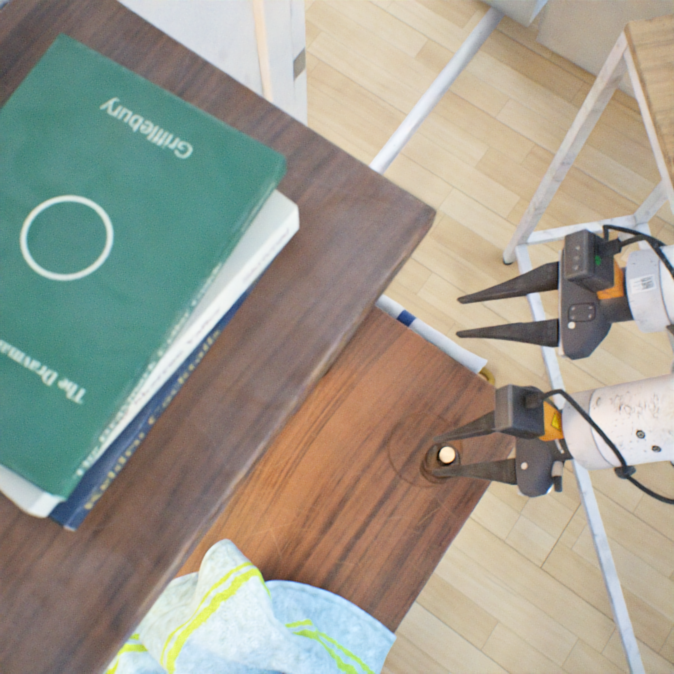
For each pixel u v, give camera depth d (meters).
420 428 1.114
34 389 0.471
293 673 0.948
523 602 1.895
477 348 2.055
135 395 0.484
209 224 0.498
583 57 2.228
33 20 0.617
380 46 2.288
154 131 0.514
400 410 1.121
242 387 0.542
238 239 0.508
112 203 0.501
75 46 0.531
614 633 1.878
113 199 0.502
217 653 0.974
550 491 1.961
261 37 0.986
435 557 1.069
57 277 0.489
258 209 0.513
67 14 0.619
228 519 1.083
